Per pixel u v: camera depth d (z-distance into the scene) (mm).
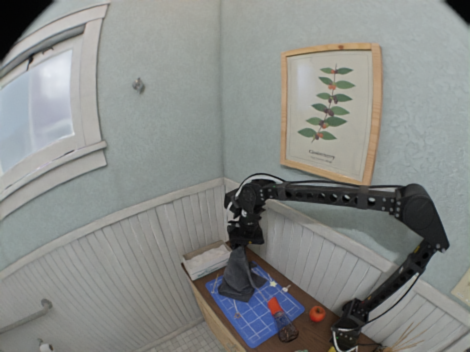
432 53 107
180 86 587
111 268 714
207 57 576
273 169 653
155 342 1107
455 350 183
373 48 204
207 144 803
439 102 167
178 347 1158
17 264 306
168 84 552
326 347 505
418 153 263
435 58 110
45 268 446
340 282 578
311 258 659
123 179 617
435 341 274
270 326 596
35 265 399
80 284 606
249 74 541
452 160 197
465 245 205
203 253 895
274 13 322
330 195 382
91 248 613
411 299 361
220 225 1080
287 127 509
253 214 519
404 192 263
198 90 643
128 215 682
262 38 416
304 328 582
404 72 197
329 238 547
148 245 820
